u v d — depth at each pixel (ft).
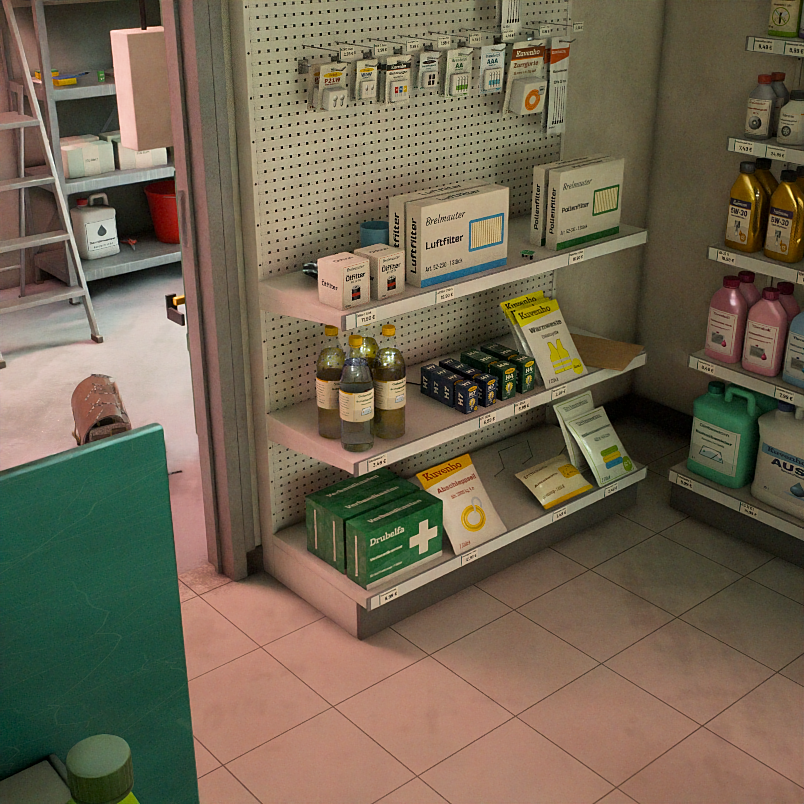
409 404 9.900
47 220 17.847
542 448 11.748
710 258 10.562
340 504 9.604
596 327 12.689
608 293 12.636
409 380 10.375
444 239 9.067
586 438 11.089
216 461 9.963
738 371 10.536
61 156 16.225
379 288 8.770
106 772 1.765
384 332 8.968
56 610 2.517
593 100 11.478
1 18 16.424
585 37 11.117
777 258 10.148
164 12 8.619
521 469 11.330
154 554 2.644
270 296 9.158
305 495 10.336
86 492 2.471
